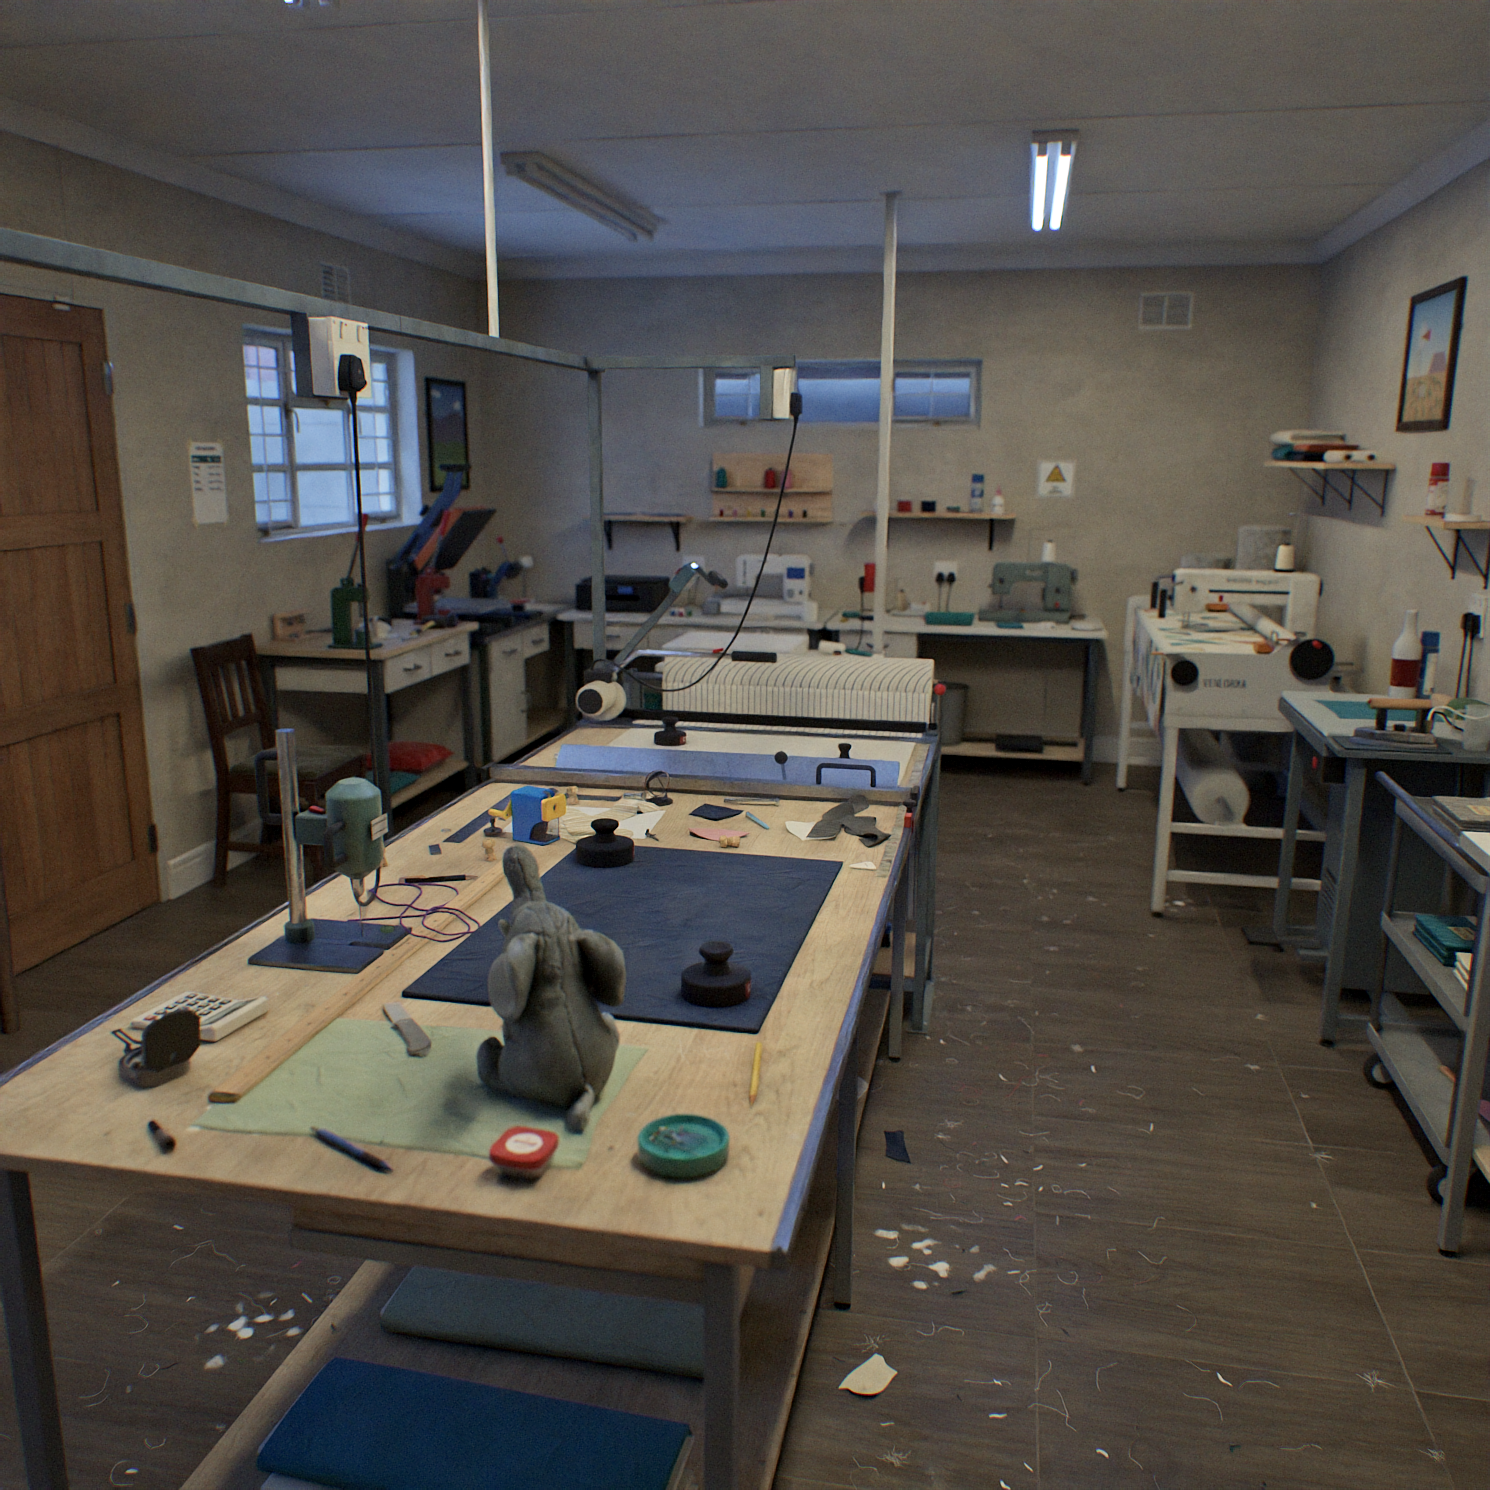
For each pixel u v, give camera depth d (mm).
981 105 3830
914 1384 2351
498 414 7383
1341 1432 2242
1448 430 4370
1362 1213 2891
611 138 4253
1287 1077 3519
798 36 3205
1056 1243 2773
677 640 5382
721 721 3646
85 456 4316
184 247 4745
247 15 3077
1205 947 4443
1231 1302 2584
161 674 4742
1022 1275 2663
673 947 2010
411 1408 1855
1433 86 3601
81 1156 1421
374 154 4521
